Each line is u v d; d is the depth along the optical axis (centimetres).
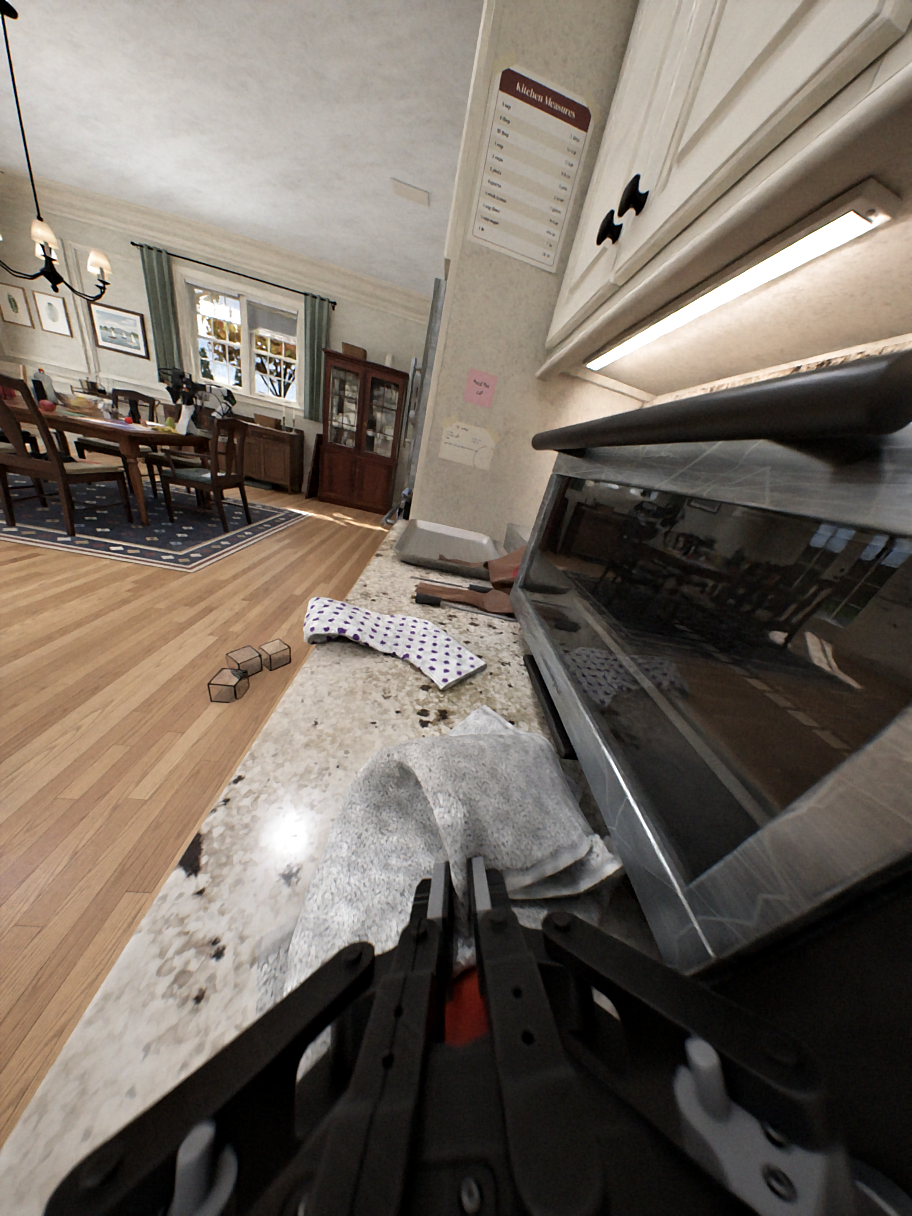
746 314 40.1
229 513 320.6
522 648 39.4
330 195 249.0
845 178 18.1
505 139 56.9
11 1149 7.4
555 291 68.7
